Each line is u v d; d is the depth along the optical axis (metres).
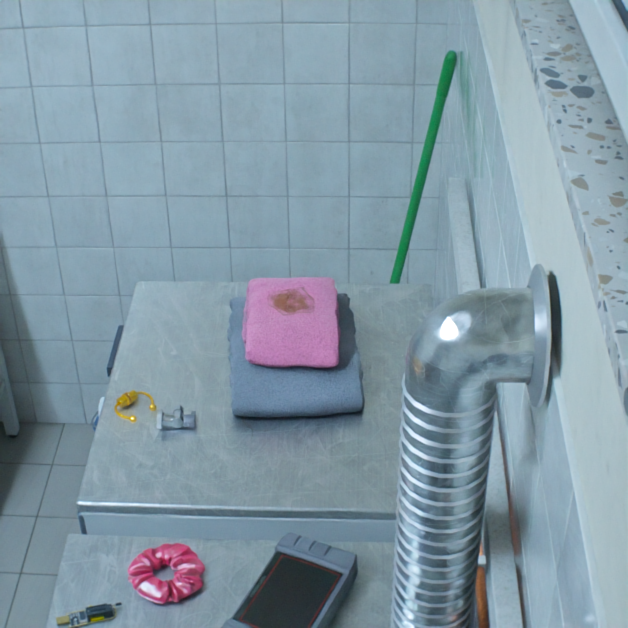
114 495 1.769
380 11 2.585
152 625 1.564
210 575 1.637
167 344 2.074
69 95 2.741
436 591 1.375
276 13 2.599
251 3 2.587
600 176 0.970
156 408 1.925
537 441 1.242
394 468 1.808
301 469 1.810
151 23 2.625
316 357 1.891
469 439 1.234
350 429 1.883
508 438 1.487
